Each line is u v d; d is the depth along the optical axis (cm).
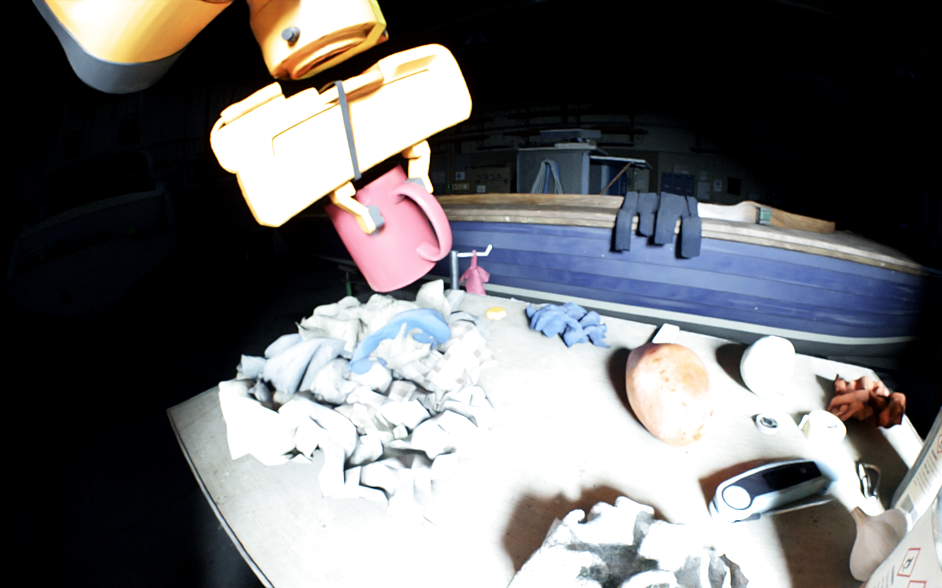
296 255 619.5
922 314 75.9
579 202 135.2
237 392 23.0
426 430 27.0
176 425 29.1
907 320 79.2
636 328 58.7
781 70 347.8
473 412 33.1
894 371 144.2
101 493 67.7
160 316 286.7
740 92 635.8
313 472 26.8
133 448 101.0
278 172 18.4
